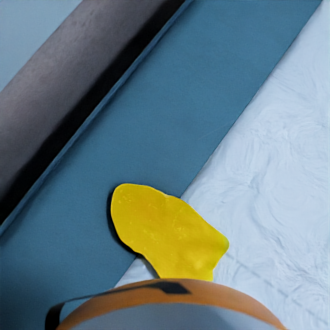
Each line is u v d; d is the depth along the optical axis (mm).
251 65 323
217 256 281
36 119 332
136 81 321
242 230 291
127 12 354
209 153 306
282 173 301
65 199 298
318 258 286
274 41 328
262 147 306
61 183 301
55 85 326
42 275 285
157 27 424
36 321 277
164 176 302
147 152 306
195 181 300
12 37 231
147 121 312
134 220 290
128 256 288
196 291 130
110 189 300
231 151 305
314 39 328
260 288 281
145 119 313
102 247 290
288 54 325
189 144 307
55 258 288
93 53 347
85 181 301
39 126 342
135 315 87
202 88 318
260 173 301
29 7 228
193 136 309
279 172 301
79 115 393
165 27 336
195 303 92
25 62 255
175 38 330
